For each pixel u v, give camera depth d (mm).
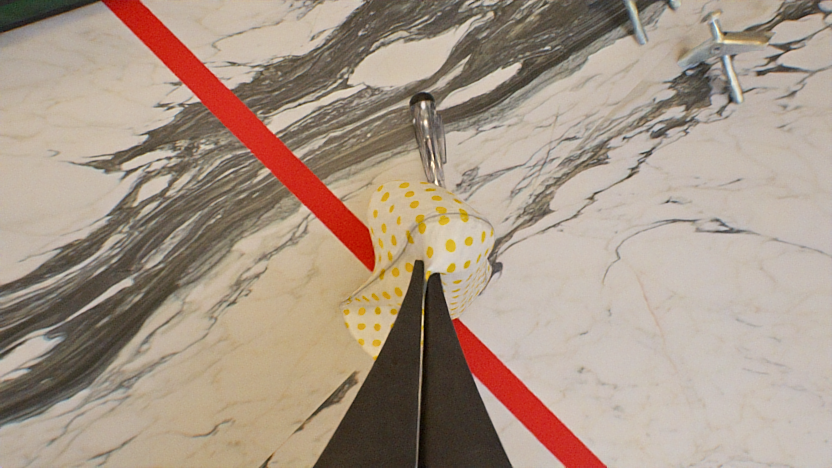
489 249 163
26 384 214
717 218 256
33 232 225
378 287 168
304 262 234
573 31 267
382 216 165
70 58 240
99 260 226
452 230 134
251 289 229
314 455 220
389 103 250
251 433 219
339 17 256
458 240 134
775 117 269
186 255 229
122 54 242
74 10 244
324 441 222
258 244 233
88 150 233
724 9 277
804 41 279
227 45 248
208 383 221
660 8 274
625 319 243
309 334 229
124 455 213
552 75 261
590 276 245
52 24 242
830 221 262
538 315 240
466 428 90
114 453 213
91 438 213
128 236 228
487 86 257
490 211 246
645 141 260
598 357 239
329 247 236
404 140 248
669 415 237
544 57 263
